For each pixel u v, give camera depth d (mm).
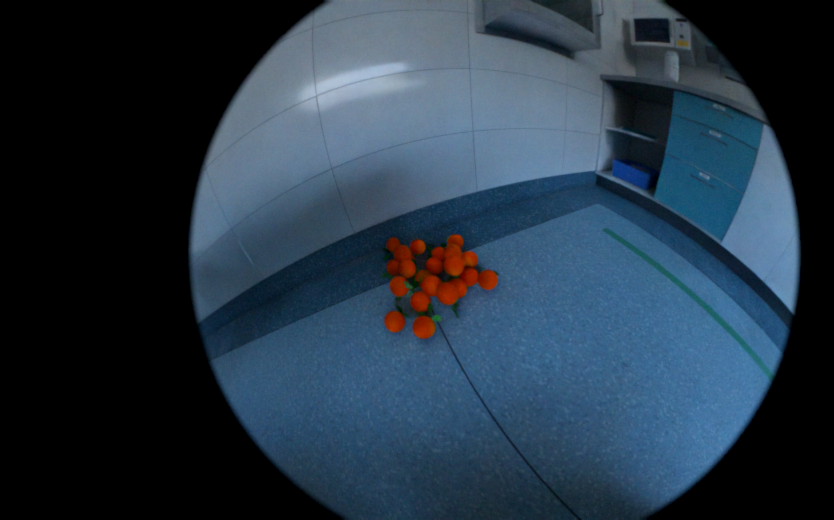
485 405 348
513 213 990
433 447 259
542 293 596
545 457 239
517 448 262
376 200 683
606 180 1288
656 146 1125
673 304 496
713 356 298
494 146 825
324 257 647
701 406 205
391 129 557
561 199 1127
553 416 315
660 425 223
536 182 1074
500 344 472
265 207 375
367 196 651
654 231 864
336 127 429
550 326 505
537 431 291
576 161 1150
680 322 434
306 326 457
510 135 827
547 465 223
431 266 626
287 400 235
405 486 169
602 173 1264
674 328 425
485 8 339
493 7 316
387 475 181
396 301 528
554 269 675
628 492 118
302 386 291
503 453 255
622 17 470
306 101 297
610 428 262
